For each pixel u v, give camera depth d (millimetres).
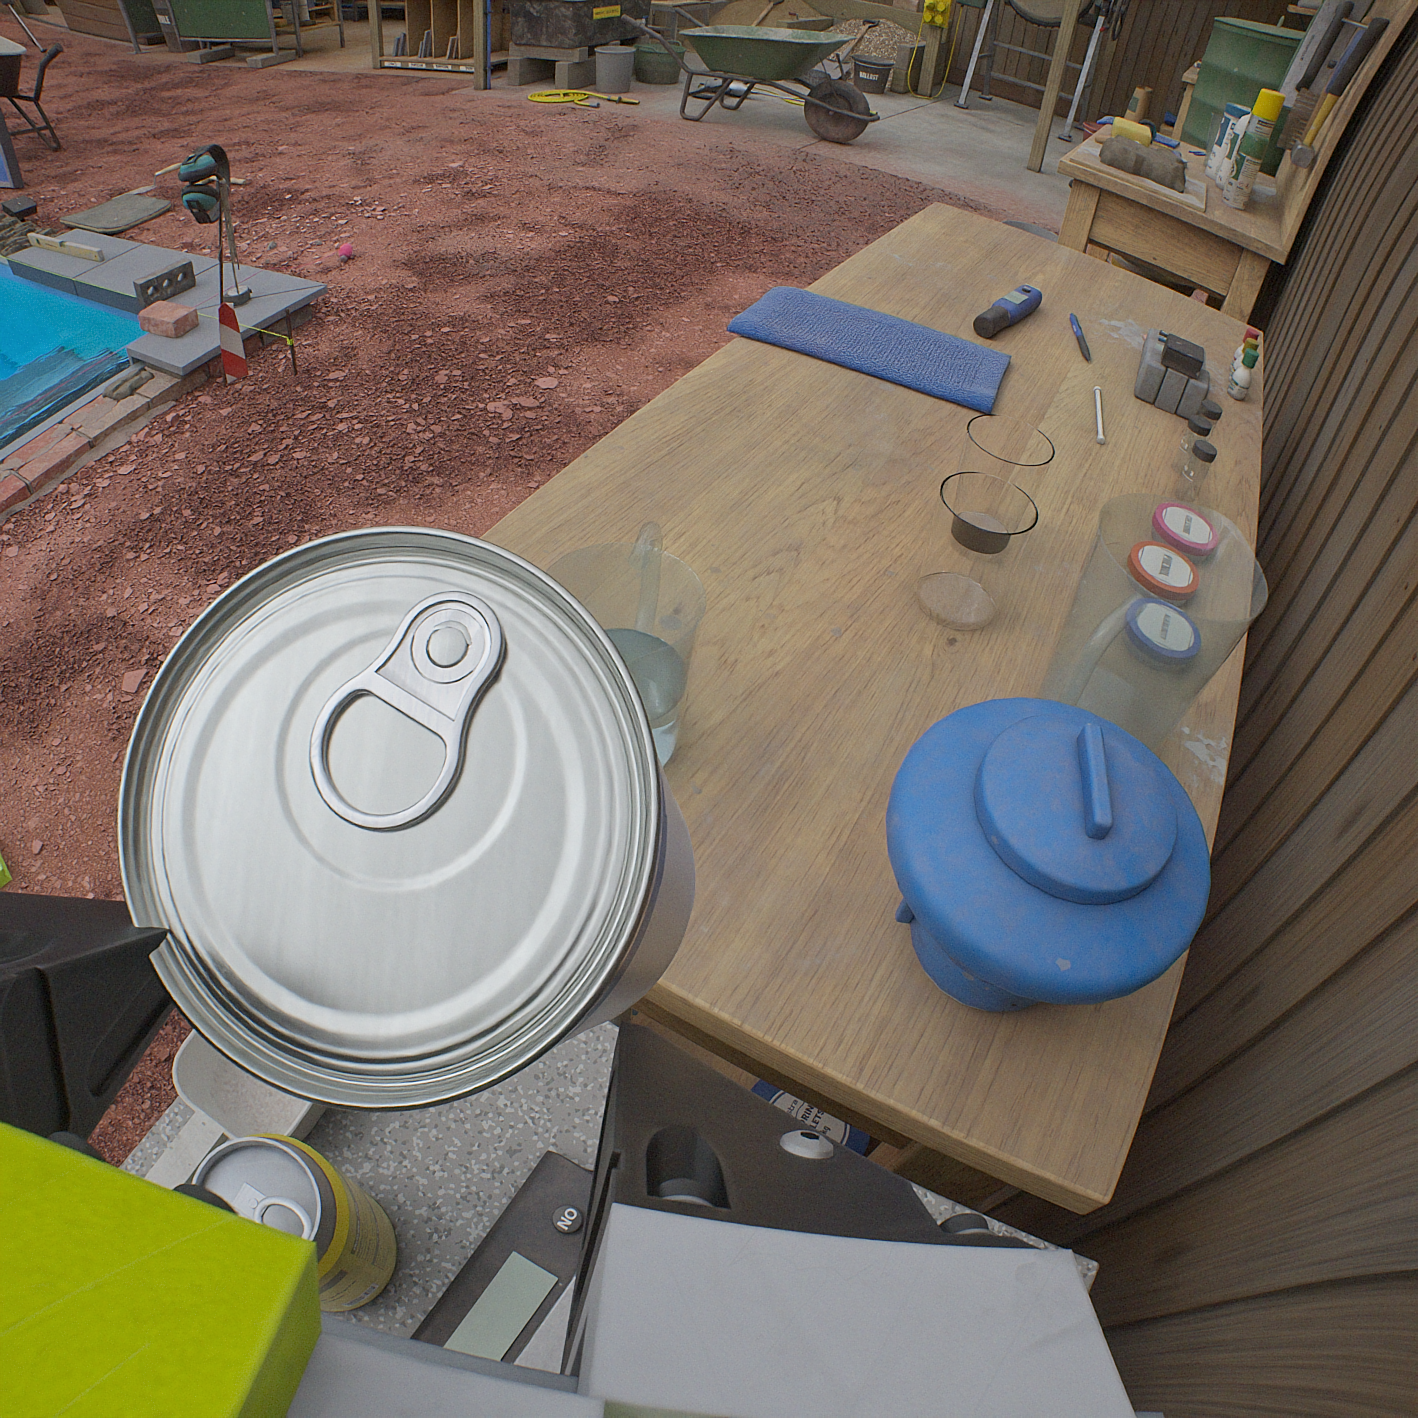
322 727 117
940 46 6053
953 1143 461
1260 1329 361
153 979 110
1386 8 1498
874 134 4794
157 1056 1220
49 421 2226
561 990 109
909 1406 53
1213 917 805
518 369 2540
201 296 2630
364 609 122
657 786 111
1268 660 983
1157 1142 642
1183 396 971
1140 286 1284
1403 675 562
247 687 120
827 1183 86
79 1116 89
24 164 4156
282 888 113
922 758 458
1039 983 388
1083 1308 64
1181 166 1775
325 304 2807
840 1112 622
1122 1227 609
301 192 3625
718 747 612
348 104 4881
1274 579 1087
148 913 111
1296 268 1684
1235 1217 448
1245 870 763
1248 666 1066
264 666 120
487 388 2467
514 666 119
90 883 1392
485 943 111
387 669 119
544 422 2371
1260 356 1182
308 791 116
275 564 120
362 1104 102
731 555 738
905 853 426
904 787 448
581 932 111
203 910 112
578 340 2683
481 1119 423
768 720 631
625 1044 122
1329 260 1337
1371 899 484
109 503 2061
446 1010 109
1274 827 736
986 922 398
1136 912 398
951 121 5386
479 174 3763
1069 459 889
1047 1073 479
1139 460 909
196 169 1784
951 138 5001
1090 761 410
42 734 1584
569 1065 447
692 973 507
